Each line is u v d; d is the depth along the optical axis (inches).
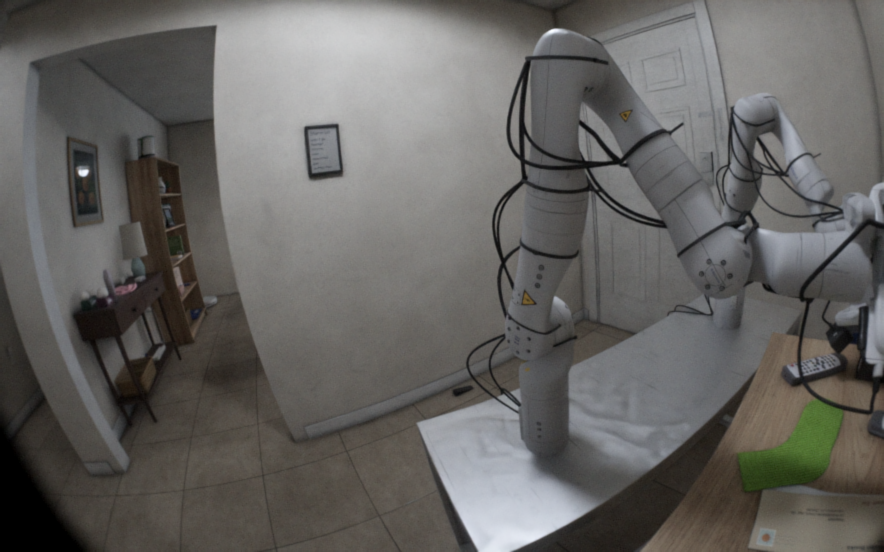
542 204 17.50
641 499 33.78
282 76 51.42
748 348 27.74
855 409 5.46
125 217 73.07
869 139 33.67
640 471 17.45
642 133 14.48
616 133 16.33
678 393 24.82
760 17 46.65
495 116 78.87
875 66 27.82
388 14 62.49
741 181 26.54
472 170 75.39
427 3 67.53
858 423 9.69
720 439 40.06
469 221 75.14
